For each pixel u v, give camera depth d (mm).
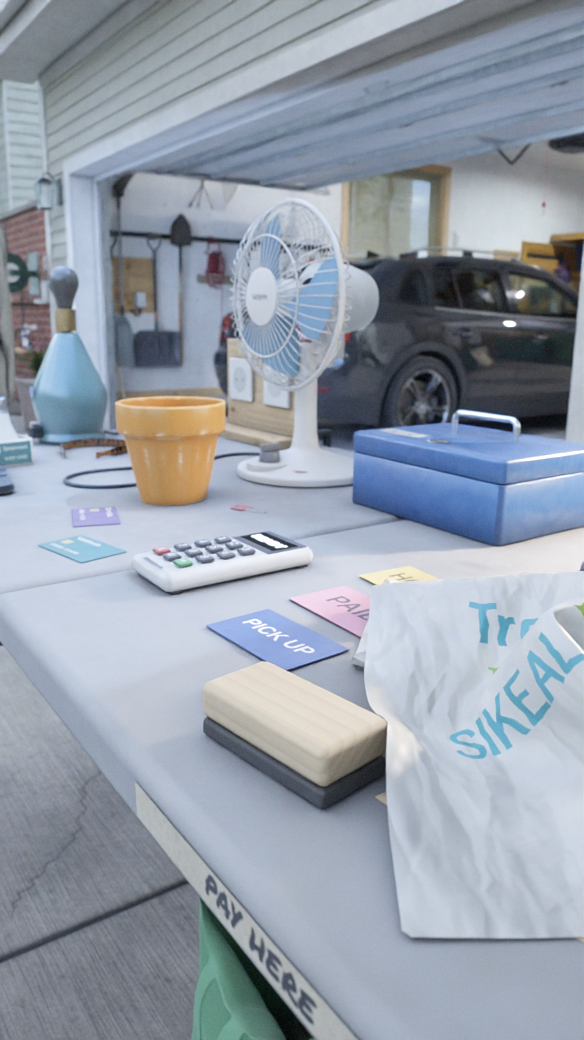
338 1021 271
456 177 9101
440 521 874
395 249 8876
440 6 2786
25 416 6652
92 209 6263
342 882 323
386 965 280
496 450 848
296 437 1160
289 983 298
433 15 2840
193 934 1231
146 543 814
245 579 705
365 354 5340
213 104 4168
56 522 893
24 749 1762
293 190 7328
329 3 3339
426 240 9118
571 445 891
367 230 8589
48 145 6475
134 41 4907
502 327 6072
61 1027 1055
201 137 4718
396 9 2967
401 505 925
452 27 2950
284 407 1433
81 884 1338
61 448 1327
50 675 531
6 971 1148
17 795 1589
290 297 1074
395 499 933
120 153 5327
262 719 394
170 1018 1075
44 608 628
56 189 6384
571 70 3771
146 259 7118
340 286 991
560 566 752
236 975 846
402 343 5471
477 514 826
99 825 1499
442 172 8936
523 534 831
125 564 747
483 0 2685
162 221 7145
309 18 3461
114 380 6740
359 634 578
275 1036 766
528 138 5290
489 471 804
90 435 1452
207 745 428
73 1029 1053
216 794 384
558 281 6628
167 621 605
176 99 4575
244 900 324
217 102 4132
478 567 747
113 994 1113
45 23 5259
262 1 3724
